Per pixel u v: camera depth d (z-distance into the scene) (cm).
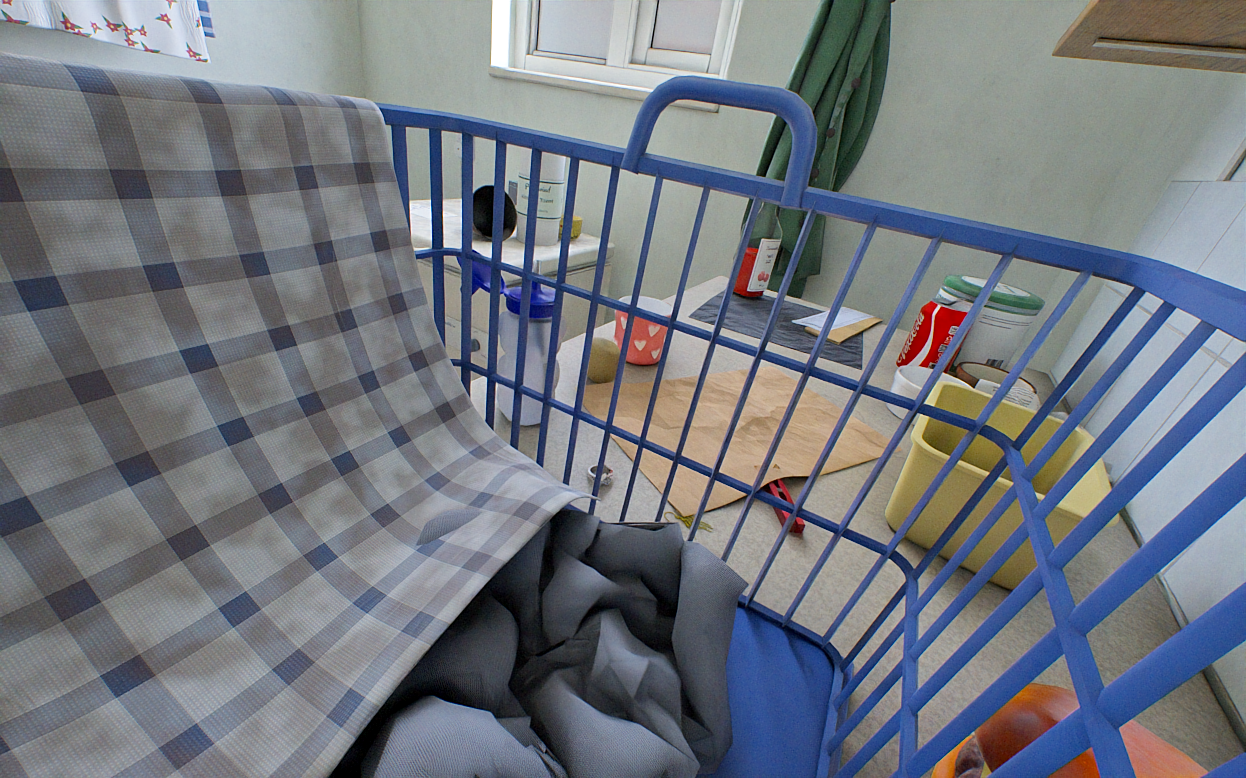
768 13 116.9
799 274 119.2
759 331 79.0
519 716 20.7
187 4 115.9
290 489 22.9
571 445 34.4
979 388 55.9
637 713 19.8
